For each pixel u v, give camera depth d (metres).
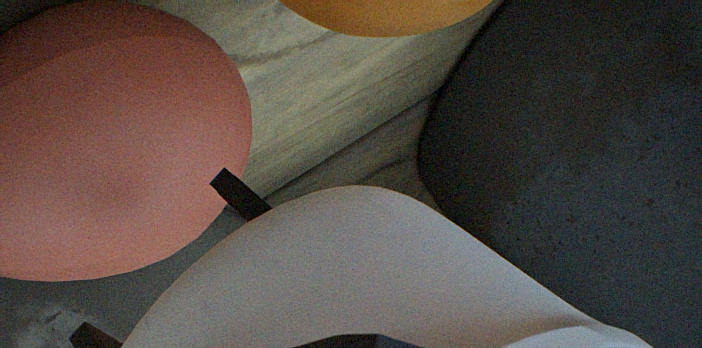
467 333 0.099
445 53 0.317
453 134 0.339
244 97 0.190
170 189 0.176
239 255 0.118
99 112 0.166
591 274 0.302
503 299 0.104
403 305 0.104
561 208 0.304
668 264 0.278
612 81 0.284
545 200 0.309
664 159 0.275
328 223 0.118
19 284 0.242
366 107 0.317
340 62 0.282
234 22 0.234
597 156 0.290
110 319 0.242
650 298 0.286
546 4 0.296
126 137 0.168
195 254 0.272
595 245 0.297
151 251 0.187
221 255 0.120
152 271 0.257
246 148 0.192
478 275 0.108
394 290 0.106
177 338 0.115
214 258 0.121
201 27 0.228
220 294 0.115
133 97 0.168
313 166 0.334
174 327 0.116
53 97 0.166
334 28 0.167
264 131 0.291
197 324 0.114
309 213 0.121
